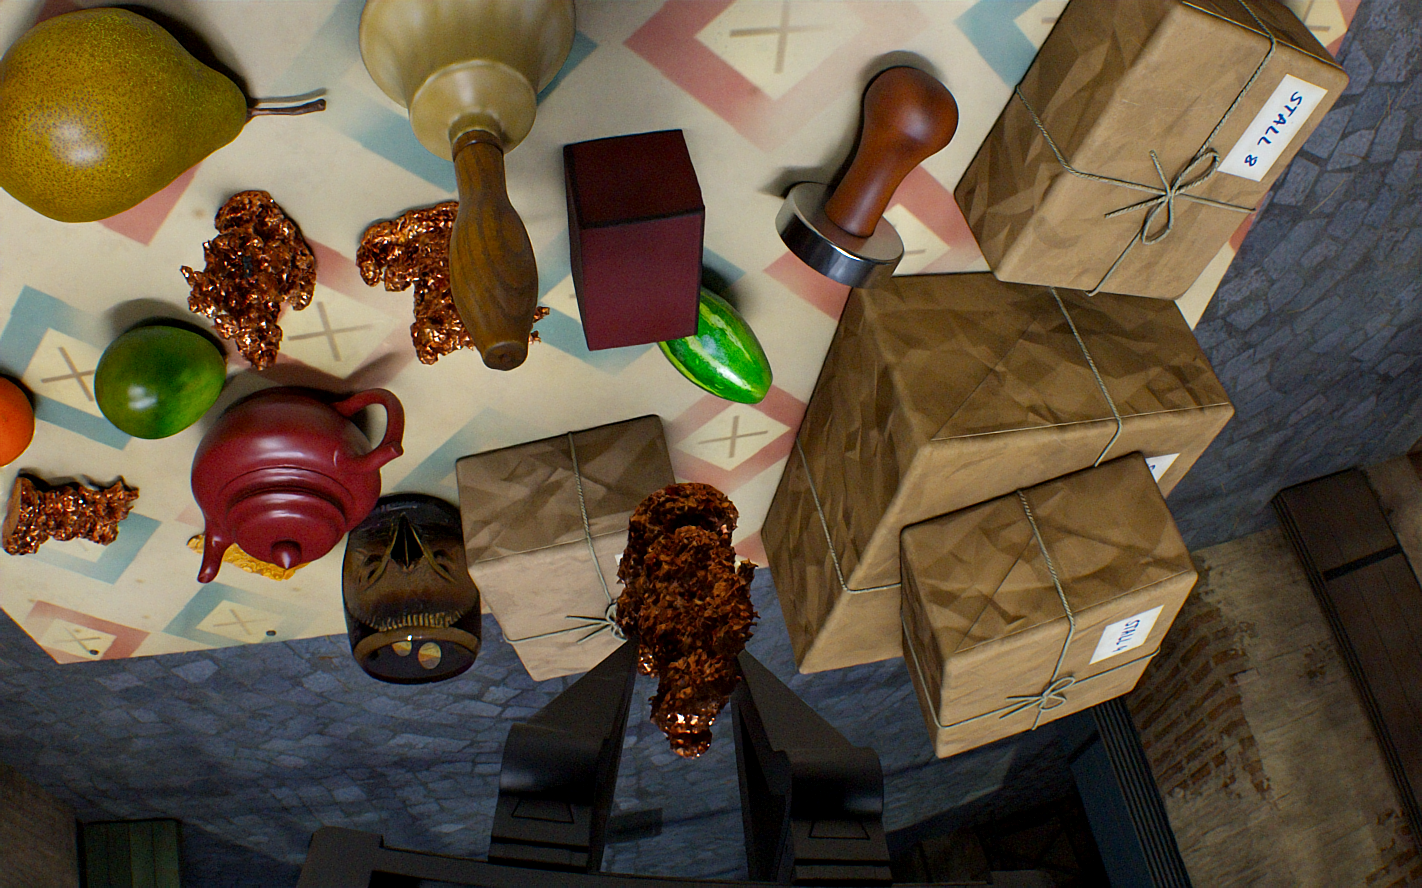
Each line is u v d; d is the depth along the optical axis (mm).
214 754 2877
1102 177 441
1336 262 2144
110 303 436
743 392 504
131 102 296
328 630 727
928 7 423
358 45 373
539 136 432
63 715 2487
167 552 603
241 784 3127
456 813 3772
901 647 691
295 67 372
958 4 424
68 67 282
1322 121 1745
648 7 394
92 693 2411
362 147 412
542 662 664
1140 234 477
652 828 4530
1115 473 538
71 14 292
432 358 413
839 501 596
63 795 2990
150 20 315
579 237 416
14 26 314
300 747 2947
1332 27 474
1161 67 395
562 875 184
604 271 431
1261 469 2961
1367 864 2685
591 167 430
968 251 557
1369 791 2835
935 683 555
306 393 517
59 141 284
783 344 584
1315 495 3114
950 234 542
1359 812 2795
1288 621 3216
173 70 311
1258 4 429
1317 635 3187
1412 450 3278
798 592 676
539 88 401
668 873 5488
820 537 630
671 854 5094
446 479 610
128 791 3035
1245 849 2953
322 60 373
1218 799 3113
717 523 294
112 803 3114
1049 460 527
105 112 290
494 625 2534
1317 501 3100
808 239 454
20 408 444
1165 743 3448
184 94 318
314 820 3564
